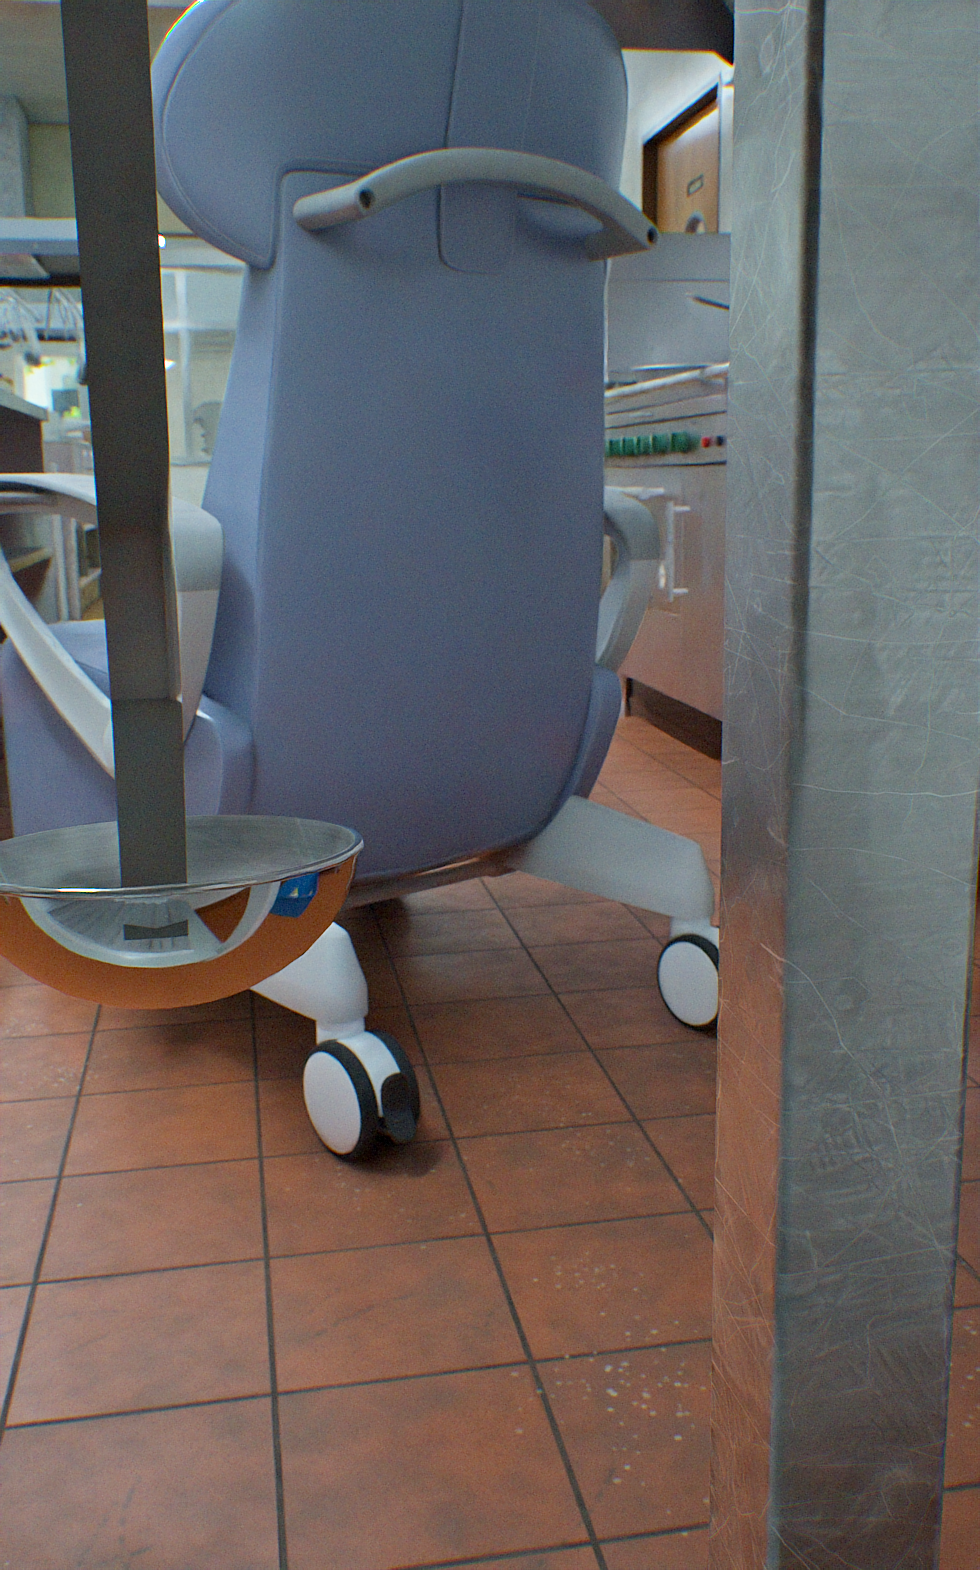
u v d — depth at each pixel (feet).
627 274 13.266
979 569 0.863
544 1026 5.965
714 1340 1.080
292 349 4.798
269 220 4.688
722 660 9.920
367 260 4.840
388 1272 4.136
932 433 0.840
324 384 4.866
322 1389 3.609
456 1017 6.082
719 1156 1.043
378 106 4.693
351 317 4.854
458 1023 6.015
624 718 13.485
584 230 5.436
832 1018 0.909
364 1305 3.973
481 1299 3.992
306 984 4.856
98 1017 6.157
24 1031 6.014
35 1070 5.611
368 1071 4.706
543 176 4.899
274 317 4.772
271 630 5.038
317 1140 4.971
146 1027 6.034
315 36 4.535
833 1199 0.937
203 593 4.828
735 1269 1.022
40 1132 5.072
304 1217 4.453
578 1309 3.935
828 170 0.797
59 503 5.495
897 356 0.826
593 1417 3.483
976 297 0.827
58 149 28.707
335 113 4.644
